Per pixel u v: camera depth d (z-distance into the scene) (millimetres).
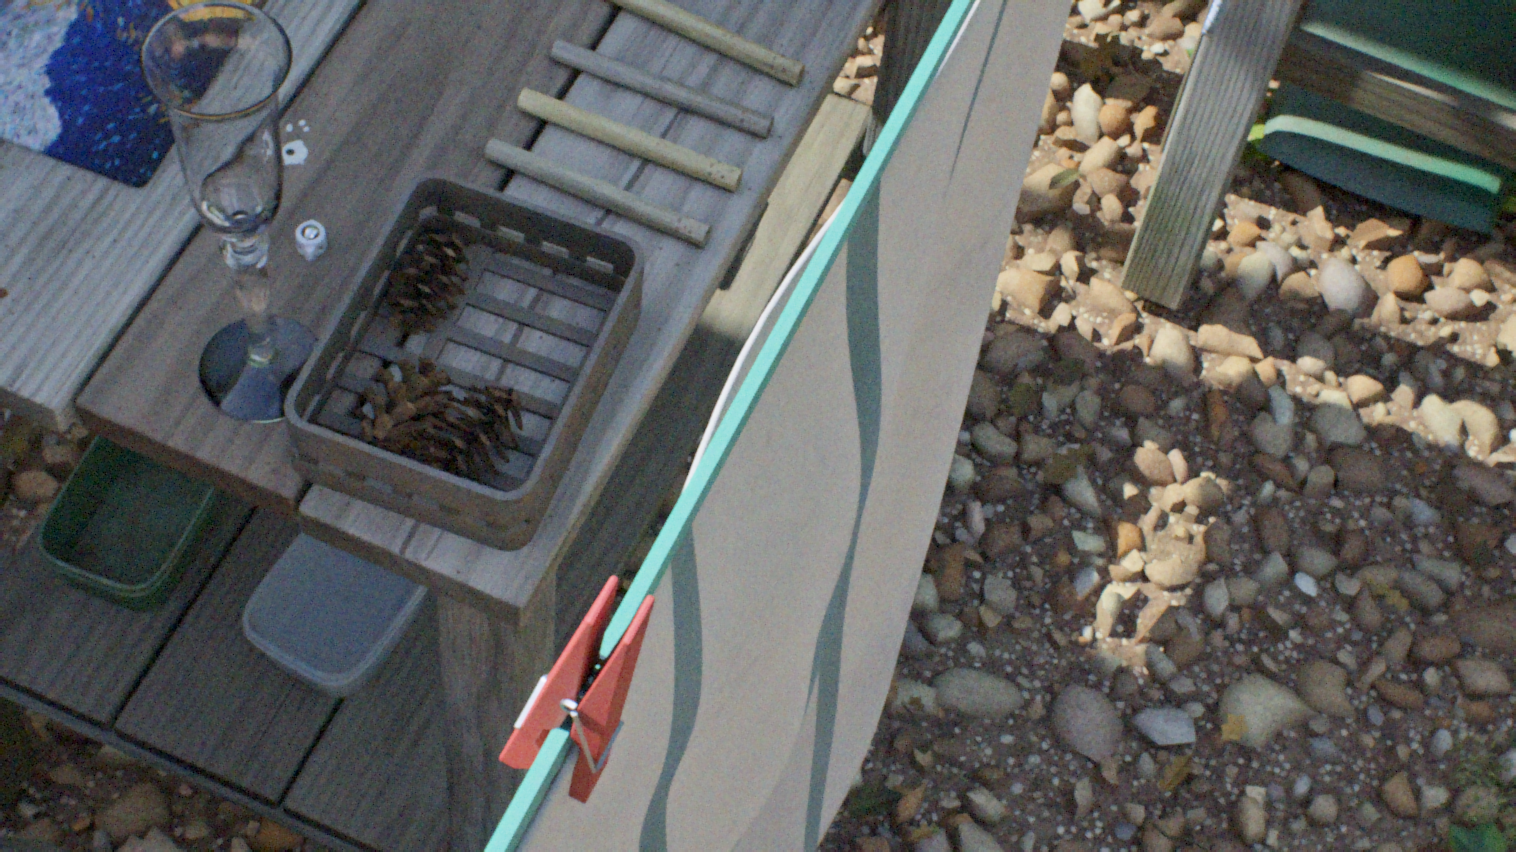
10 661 1722
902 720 2076
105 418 1276
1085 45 2467
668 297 1341
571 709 444
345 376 1294
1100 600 2134
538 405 1295
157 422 1275
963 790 2049
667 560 474
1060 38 732
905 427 838
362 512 1257
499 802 1505
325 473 1250
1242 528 2202
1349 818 2063
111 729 1718
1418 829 2063
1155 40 2495
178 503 1794
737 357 1904
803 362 563
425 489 1227
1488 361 2319
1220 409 2249
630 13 1444
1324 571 2167
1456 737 2086
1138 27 2503
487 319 1324
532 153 1370
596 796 516
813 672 725
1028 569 2159
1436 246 2387
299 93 1408
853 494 625
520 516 1226
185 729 1706
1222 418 2247
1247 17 1973
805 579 609
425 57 1414
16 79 1378
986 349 2265
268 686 1728
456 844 1591
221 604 1758
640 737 527
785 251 1959
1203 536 2185
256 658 1738
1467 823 2061
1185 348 2278
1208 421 2252
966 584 2150
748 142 1401
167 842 1951
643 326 1330
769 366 499
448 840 1679
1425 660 2132
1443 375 2307
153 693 1718
